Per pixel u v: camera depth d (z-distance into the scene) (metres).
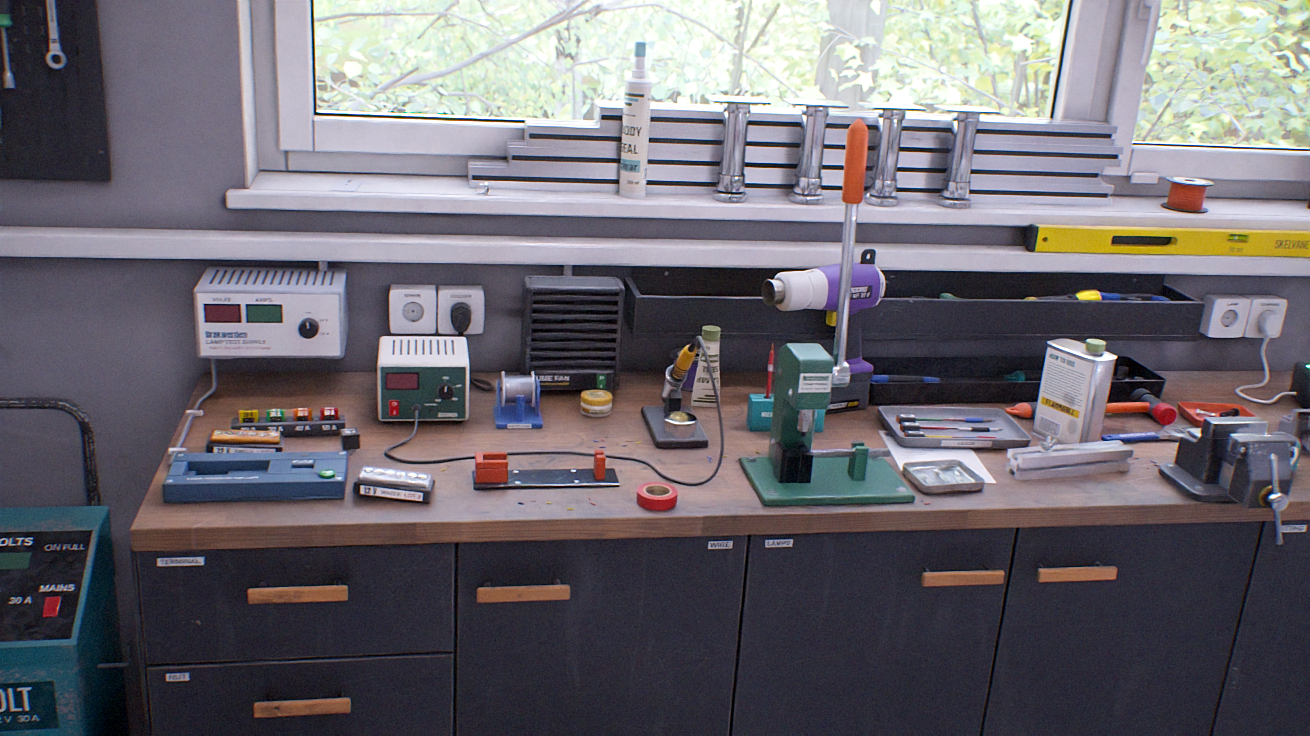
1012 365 2.551
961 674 2.073
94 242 2.131
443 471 1.954
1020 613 2.052
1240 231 2.530
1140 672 2.141
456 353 2.141
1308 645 2.189
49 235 2.116
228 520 1.754
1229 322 2.615
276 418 2.036
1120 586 2.071
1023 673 2.096
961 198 2.442
